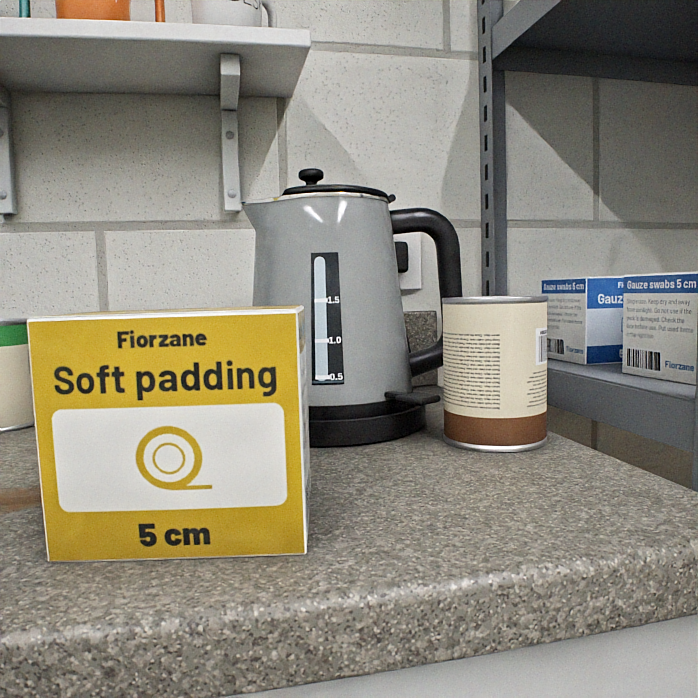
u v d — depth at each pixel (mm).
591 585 271
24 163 679
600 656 306
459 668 289
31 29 525
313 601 247
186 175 719
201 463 279
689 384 516
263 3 673
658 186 858
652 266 867
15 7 662
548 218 825
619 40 763
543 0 618
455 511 339
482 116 774
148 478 278
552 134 815
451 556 281
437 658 258
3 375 568
